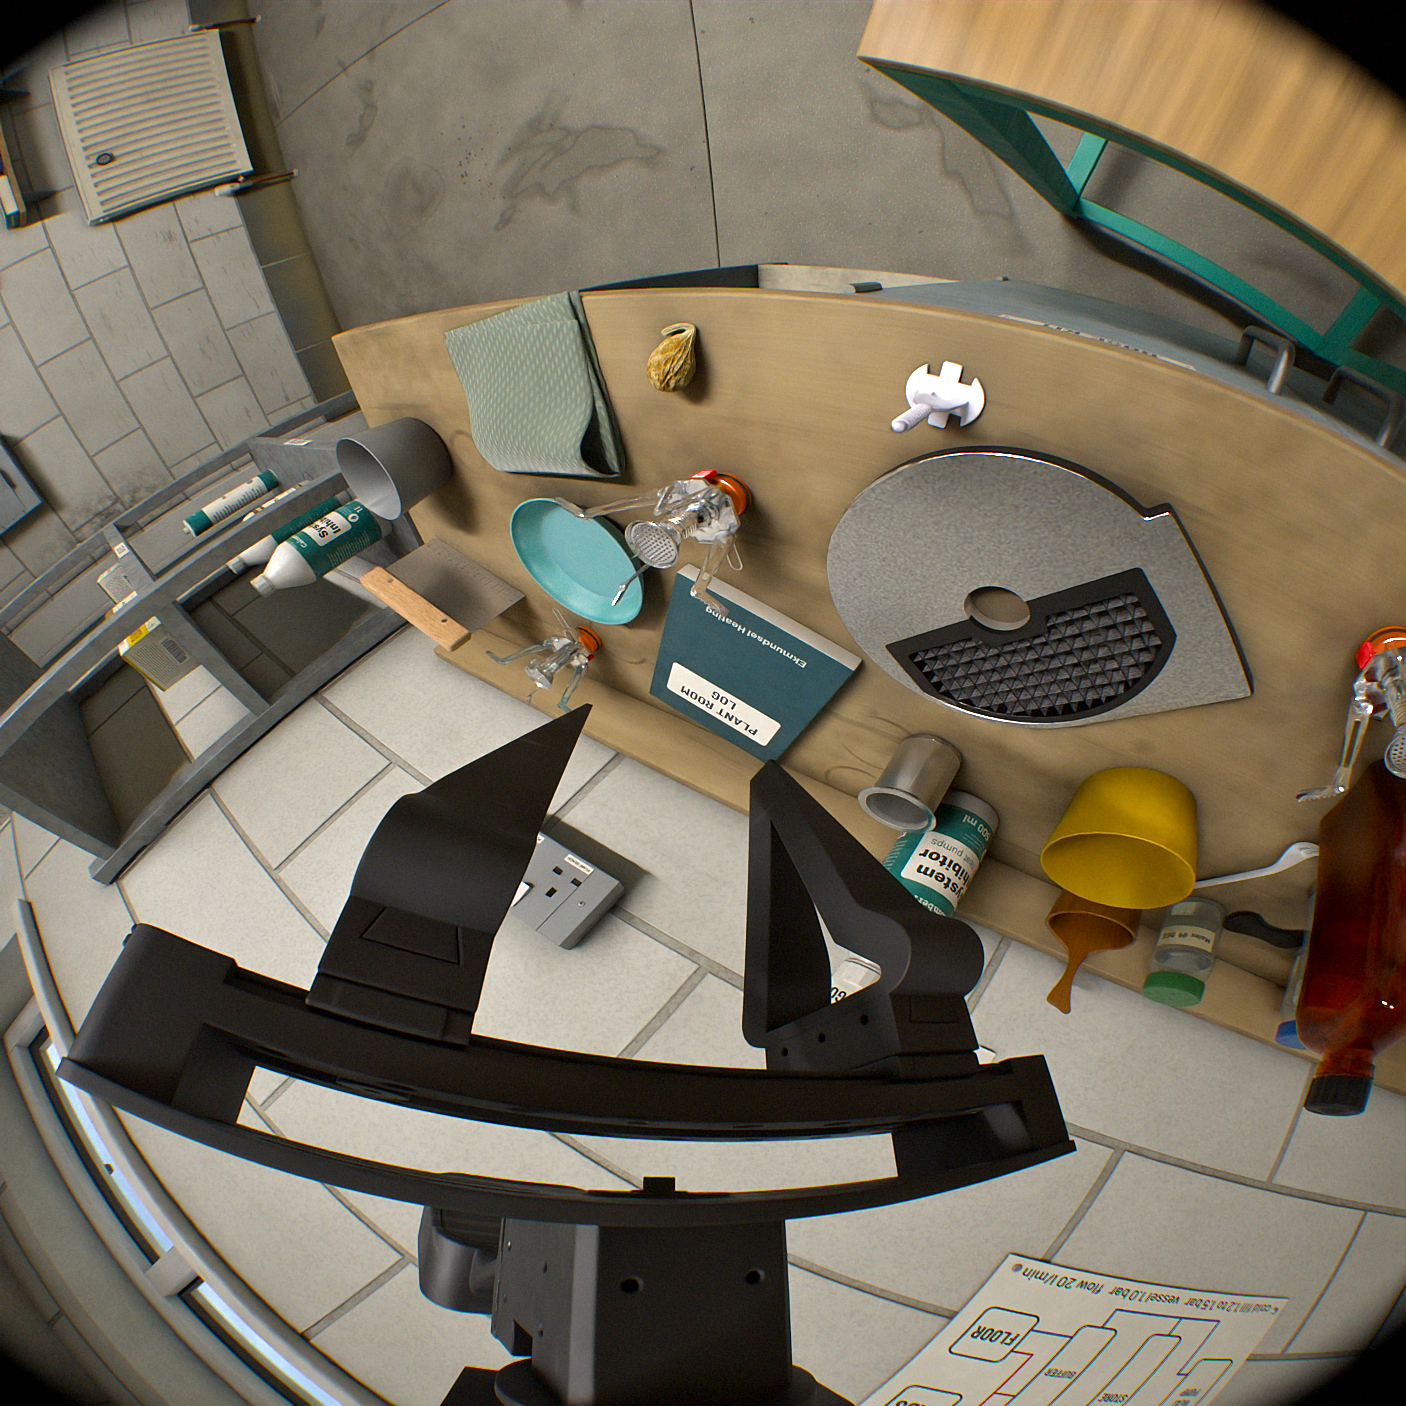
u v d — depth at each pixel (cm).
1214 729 24.8
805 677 42.5
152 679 54.9
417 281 127.9
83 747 68.3
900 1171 8.1
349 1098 38.5
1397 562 11.9
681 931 49.7
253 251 113.7
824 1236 29.0
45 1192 22.9
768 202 71.6
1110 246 48.6
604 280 104.5
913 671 35.6
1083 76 6.0
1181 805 27.4
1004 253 60.2
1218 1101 29.3
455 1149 35.7
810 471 29.5
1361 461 10.7
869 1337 20.7
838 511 30.7
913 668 35.4
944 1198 30.0
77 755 63.7
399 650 79.2
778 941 11.9
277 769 65.9
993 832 43.4
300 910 52.6
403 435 43.2
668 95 54.6
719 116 56.6
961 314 18.0
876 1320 22.0
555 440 34.6
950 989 8.5
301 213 114.2
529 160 78.3
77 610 131.7
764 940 11.9
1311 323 36.1
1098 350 15.5
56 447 103.1
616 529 42.2
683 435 32.2
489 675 70.7
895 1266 25.9
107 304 86.5
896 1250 27.1
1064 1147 6.2
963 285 37.7
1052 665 28.6
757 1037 10.7
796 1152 34.9
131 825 56.6
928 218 61.3
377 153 84.1
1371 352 31.5
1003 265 62.3
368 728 69.4
